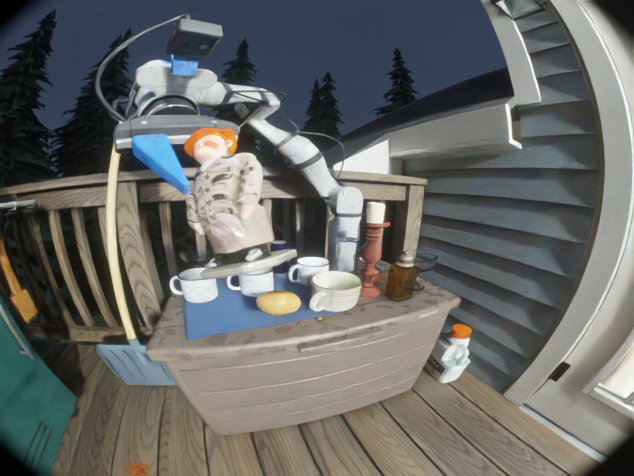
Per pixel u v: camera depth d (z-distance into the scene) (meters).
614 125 0.218
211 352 0.328
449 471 0.259
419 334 0.513
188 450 0.350
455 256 0.845
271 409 0.435
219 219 0.140
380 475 0.295
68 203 0.549
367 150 1.010
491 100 0.557
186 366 0.334
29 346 0.275
